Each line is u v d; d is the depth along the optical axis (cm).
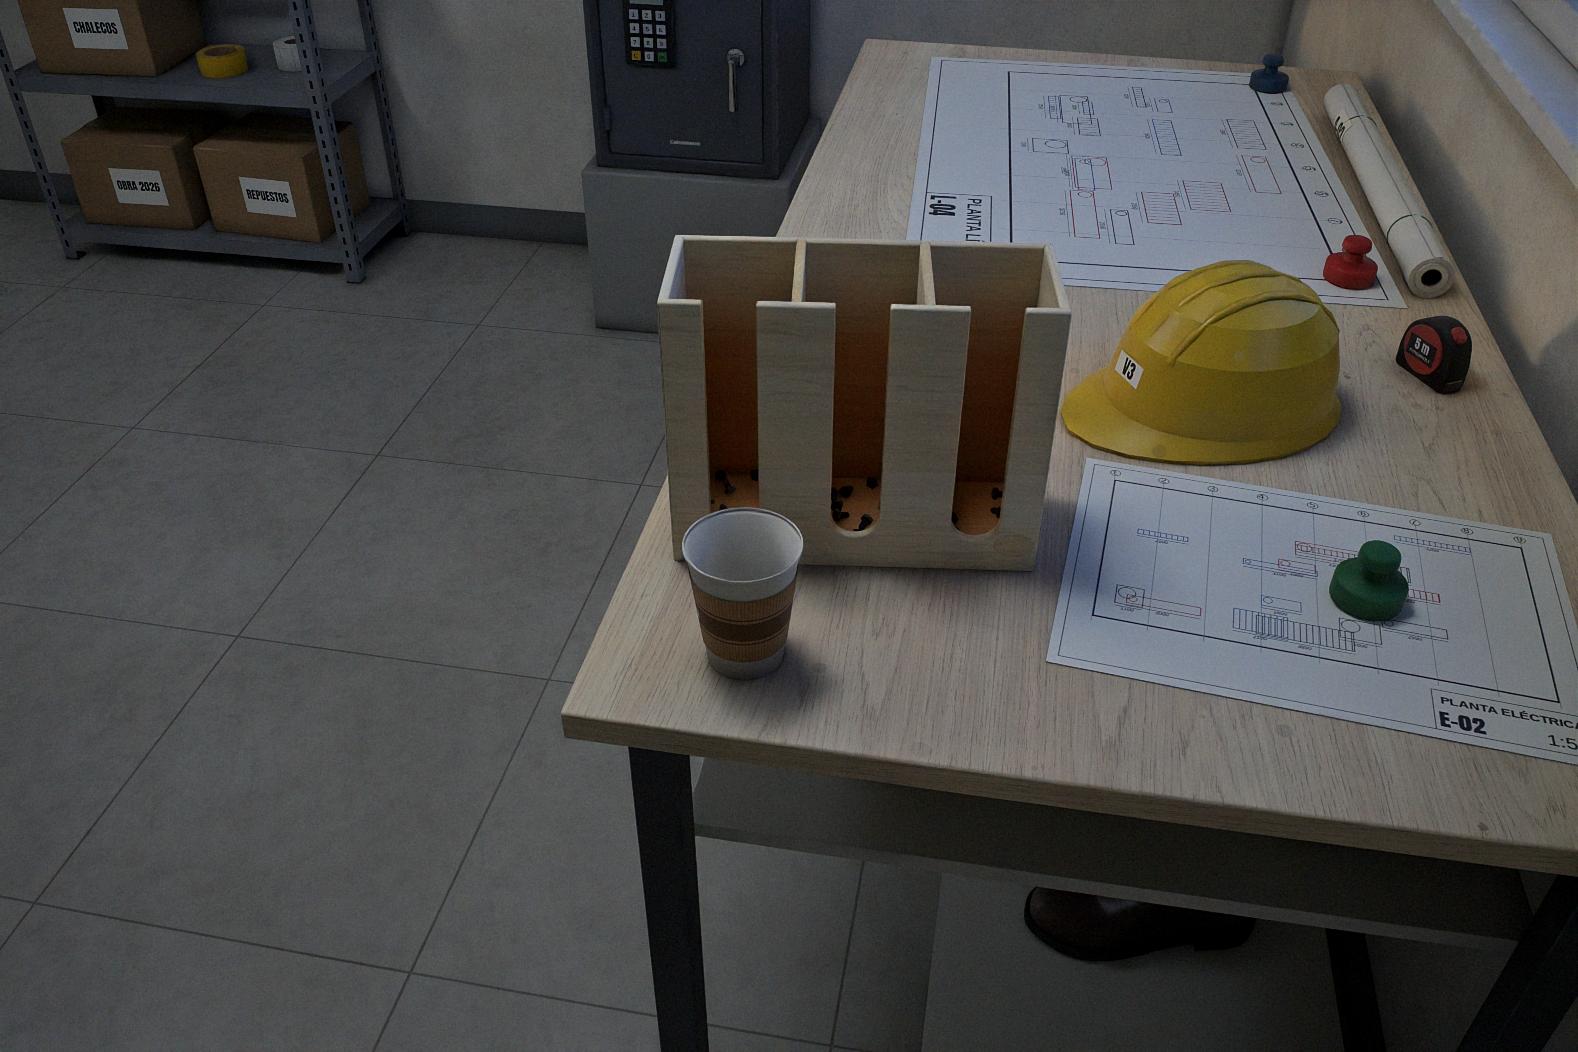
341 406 300.5
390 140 357.1
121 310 338.0
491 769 212.2
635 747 99.0
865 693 100.0
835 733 96.7
